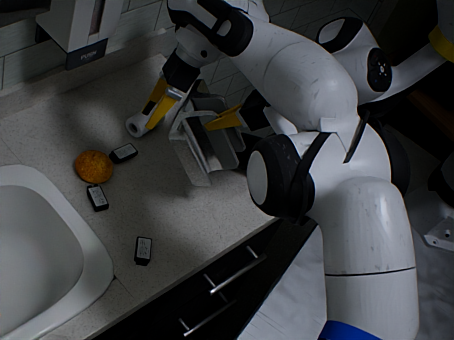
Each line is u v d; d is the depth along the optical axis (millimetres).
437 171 1345
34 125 1368
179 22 1061
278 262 2352
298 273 1296
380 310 723
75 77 1413
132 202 1309
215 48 1187
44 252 1334
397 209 732
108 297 1190
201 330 1849
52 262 1325
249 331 1208
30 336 1110
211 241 1295
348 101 816
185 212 1320
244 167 1368
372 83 948
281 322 1230
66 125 1383
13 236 1357
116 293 1197
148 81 1498
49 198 1265
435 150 2779
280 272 2331
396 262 723
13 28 1191
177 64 1216
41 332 1119
